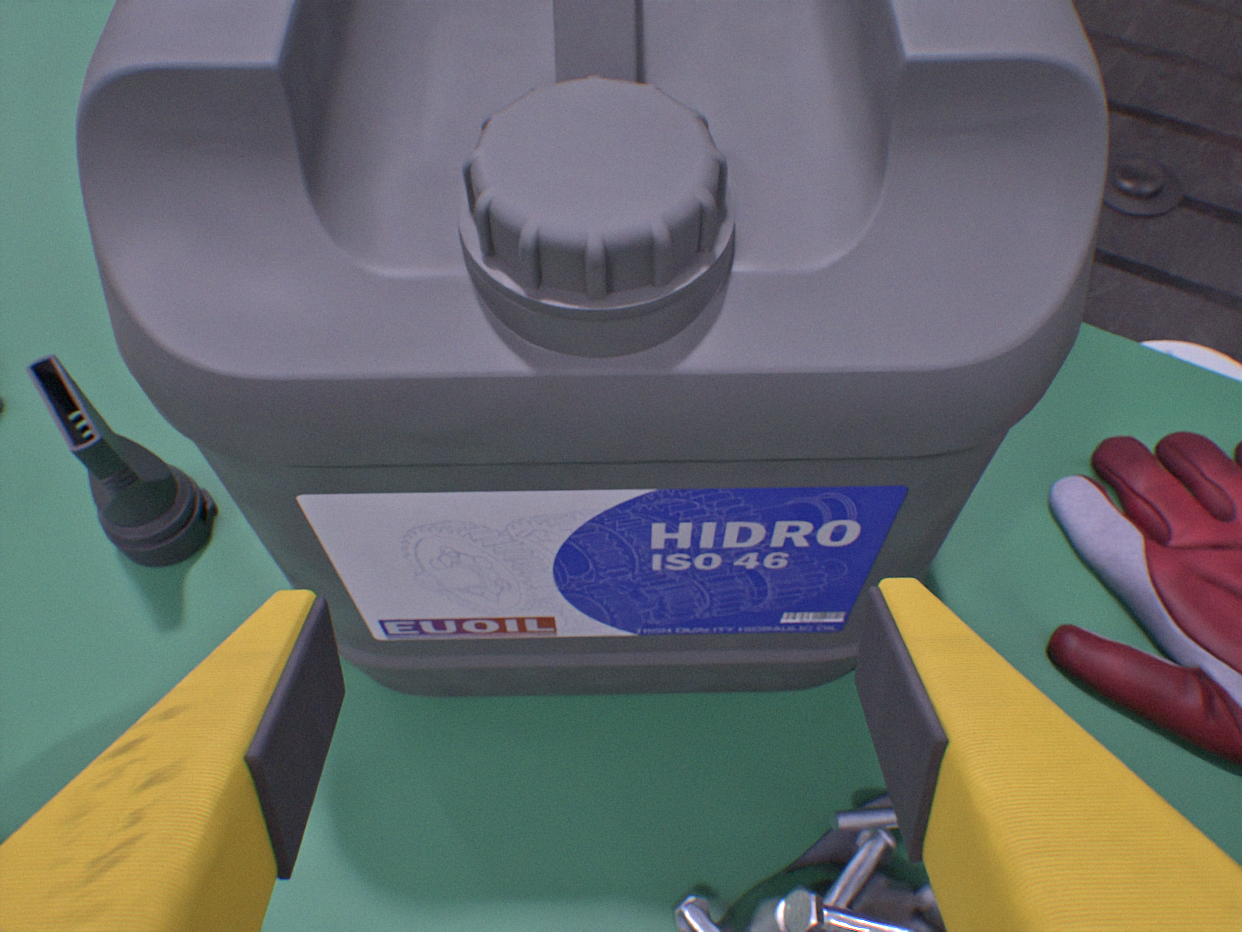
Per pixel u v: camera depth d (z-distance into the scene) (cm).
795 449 30.2
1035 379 29.3
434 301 28.1
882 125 27.9
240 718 8.1
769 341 28.0
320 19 29.3
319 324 28.0
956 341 28.0
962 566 56.8
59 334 66.2
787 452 30.3
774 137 31.3
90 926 6.4
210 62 25.7
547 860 48.1
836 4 32.8
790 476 32.3
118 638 54.4
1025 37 26.2
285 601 9.6
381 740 51.3
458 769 50.5
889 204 27.9
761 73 33.1
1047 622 54.9
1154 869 6.8
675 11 35.0
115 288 28.2
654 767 50.5
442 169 30.5
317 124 28.7
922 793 8.3
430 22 34.6
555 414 28.6
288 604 9.6
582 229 24.9
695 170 26.0
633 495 33.1
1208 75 118.4
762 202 29.7
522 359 27.8
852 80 30.7
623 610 41.1
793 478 32.4
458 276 28.2
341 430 28.9
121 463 49.0
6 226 71.7
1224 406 62.9
